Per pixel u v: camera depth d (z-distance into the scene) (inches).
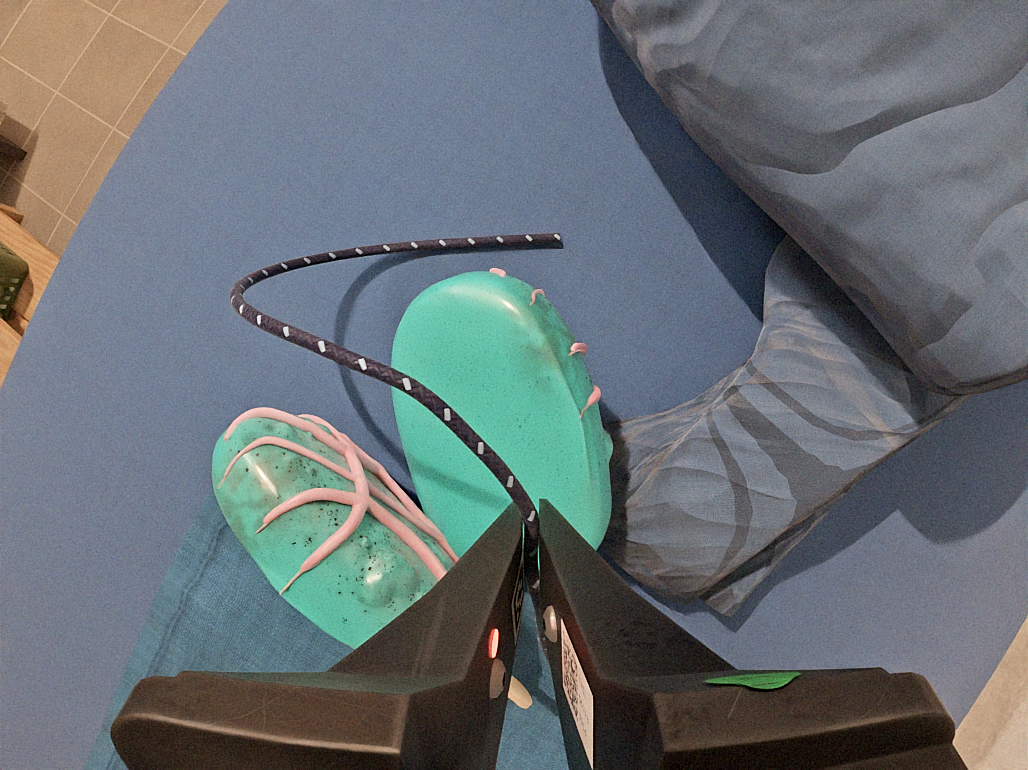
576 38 7.05
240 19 6.80
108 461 6.89
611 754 2.49
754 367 6.01
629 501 6.64
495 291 5.47
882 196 4.44
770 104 4.65
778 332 6.14
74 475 6.87
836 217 4.80
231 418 6.97
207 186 6.87
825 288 6.15
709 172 7.18
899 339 5.10
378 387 7.06
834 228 4.88
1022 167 3.97
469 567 3.74
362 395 7.05
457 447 5.96
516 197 7.07
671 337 7.22
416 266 7.04
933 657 7.58
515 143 7.05
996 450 7.53
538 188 7.08
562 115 7.07
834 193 4.69
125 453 6.91
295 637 7.05
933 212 4.25
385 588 5.06
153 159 6.81
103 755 6.94
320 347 4.15
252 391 6.98
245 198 6.90
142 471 6.93
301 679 2.15
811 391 5.86
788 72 4.44
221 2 40.45
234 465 5.10
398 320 7.05
